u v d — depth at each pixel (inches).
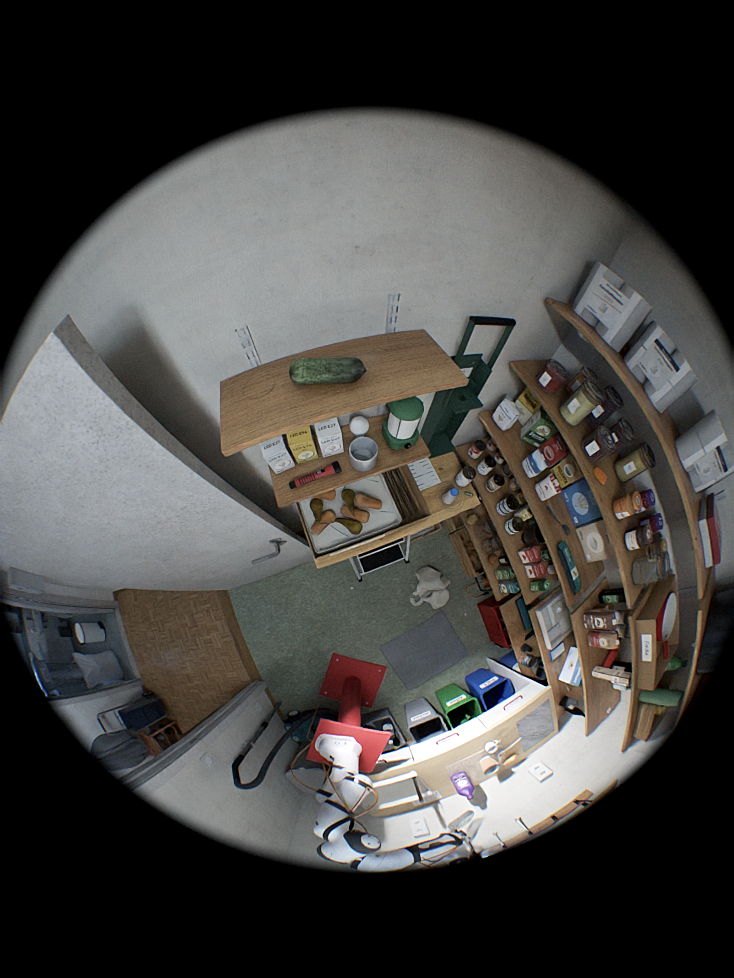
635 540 17.86
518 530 45.63
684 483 9.38
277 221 7.46
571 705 29.75
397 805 18.94
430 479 49.03
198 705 49.72
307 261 11.38
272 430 15.83
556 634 39.33
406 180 5.91
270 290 12.55
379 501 43.14
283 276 11.88
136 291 6.36
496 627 60.65
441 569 75.26
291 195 5.80
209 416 21.16
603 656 25.11
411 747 32.02
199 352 14.31
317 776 29.85
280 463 27.88
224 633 63.41
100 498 9.49
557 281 15.66
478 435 56.46
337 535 42.39
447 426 44.33
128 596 61.68
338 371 15.89
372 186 6.32
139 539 16.59
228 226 6.27
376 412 33.36
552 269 13.95
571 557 31.82
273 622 66.72
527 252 12.23
